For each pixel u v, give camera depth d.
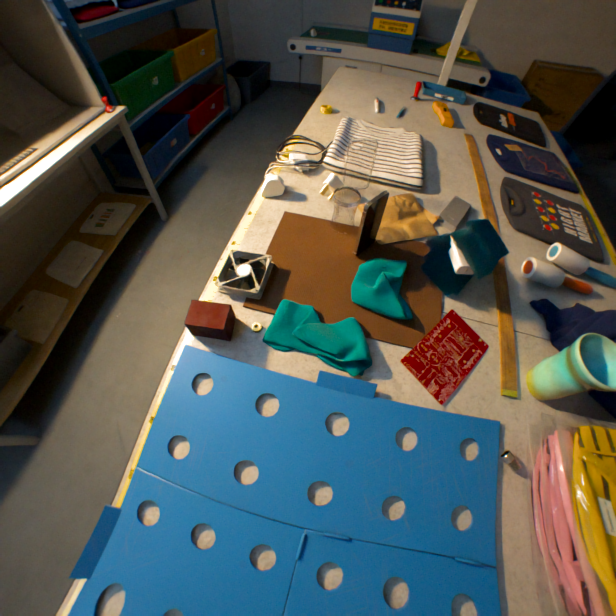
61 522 0.947
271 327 0.517
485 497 0.377
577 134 2.944
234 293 0.558
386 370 0.497
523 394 0.472
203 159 2.192
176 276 1.601
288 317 0.529
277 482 0.395
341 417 0.456
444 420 0.445
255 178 2.055
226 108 2.380
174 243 1.726
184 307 1.502
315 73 2.794
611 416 0.446
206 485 0.386
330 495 0.393
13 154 0.907
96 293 1.529
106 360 1.328
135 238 1.747
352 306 0.555
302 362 0.501
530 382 0.467
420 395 0.475
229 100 2.357
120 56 1.495
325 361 0.496
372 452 0.420
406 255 0.623
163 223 1.815
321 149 0.815
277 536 0.353
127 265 1.636
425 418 0.447
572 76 1.936
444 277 0.552
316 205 0.699
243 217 0.673
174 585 0.312
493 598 0.313
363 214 0.506
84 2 1.063
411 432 0.443
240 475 0.404
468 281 0.565
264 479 0.396
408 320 0.543
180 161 2.185
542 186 0.822
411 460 0.413
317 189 0.730
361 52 1.864
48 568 0.878
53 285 1.311
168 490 0.376
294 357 0.506
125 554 0.326
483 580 0.322
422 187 0.757
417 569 0.329
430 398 0.472
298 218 0.669
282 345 0.509
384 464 0.411
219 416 0.442
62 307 1.229
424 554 0.339
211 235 1.761
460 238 0.479
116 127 1.387
